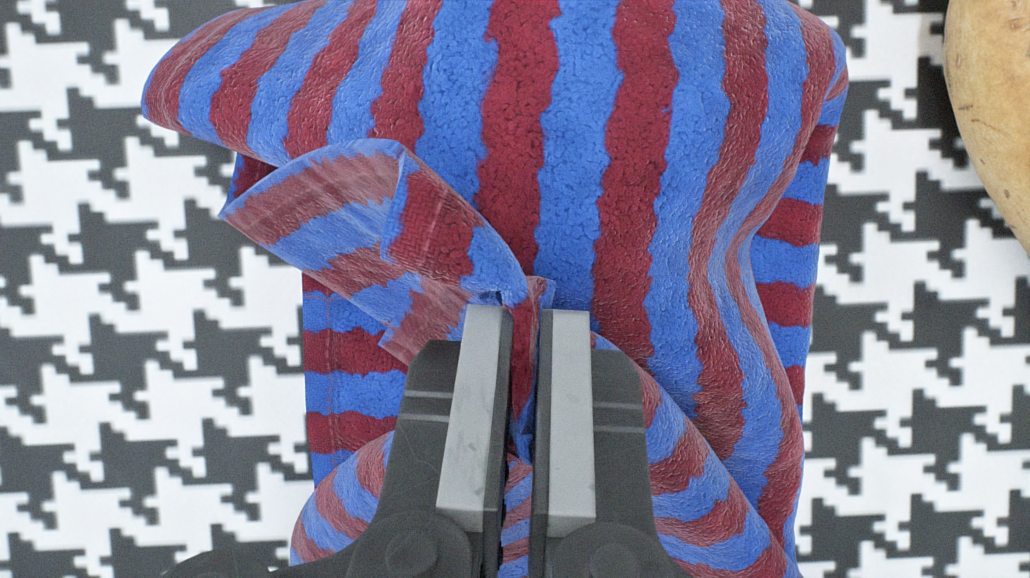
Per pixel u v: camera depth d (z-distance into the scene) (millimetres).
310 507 199
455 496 89
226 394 213
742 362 173
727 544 172
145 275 209
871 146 209
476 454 93
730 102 145
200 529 217
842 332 214
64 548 216
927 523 220
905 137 209
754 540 176
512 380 111
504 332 110
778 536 208
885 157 209
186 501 216
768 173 159
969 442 218
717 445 192
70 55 203
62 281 209
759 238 205
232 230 208
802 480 205
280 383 213
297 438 214
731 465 197
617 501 94
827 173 202
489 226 115
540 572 94
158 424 213
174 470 215
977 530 220
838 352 214
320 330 209
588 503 88
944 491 219
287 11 178
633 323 157
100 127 205
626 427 103
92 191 206
